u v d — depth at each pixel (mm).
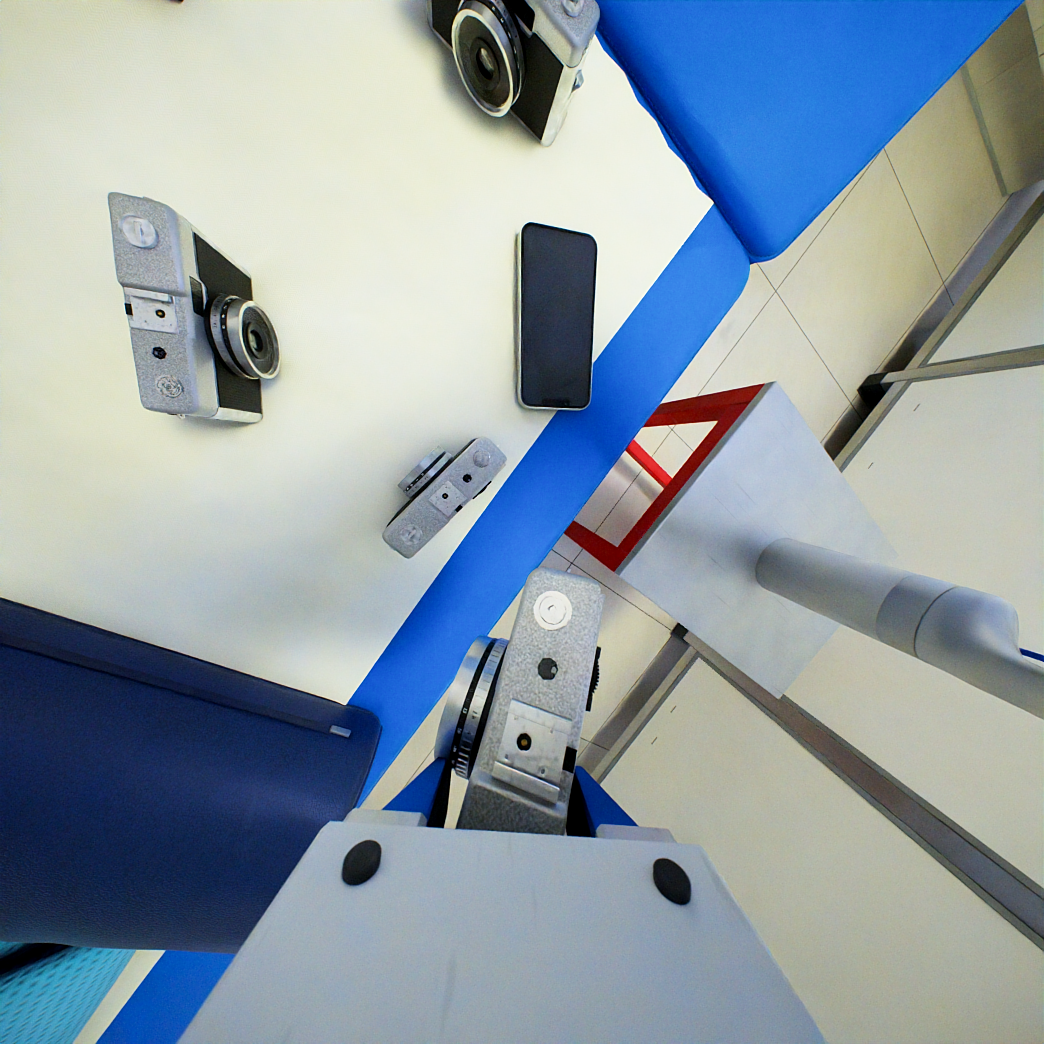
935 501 845
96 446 215
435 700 331
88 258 195
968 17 229
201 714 229
